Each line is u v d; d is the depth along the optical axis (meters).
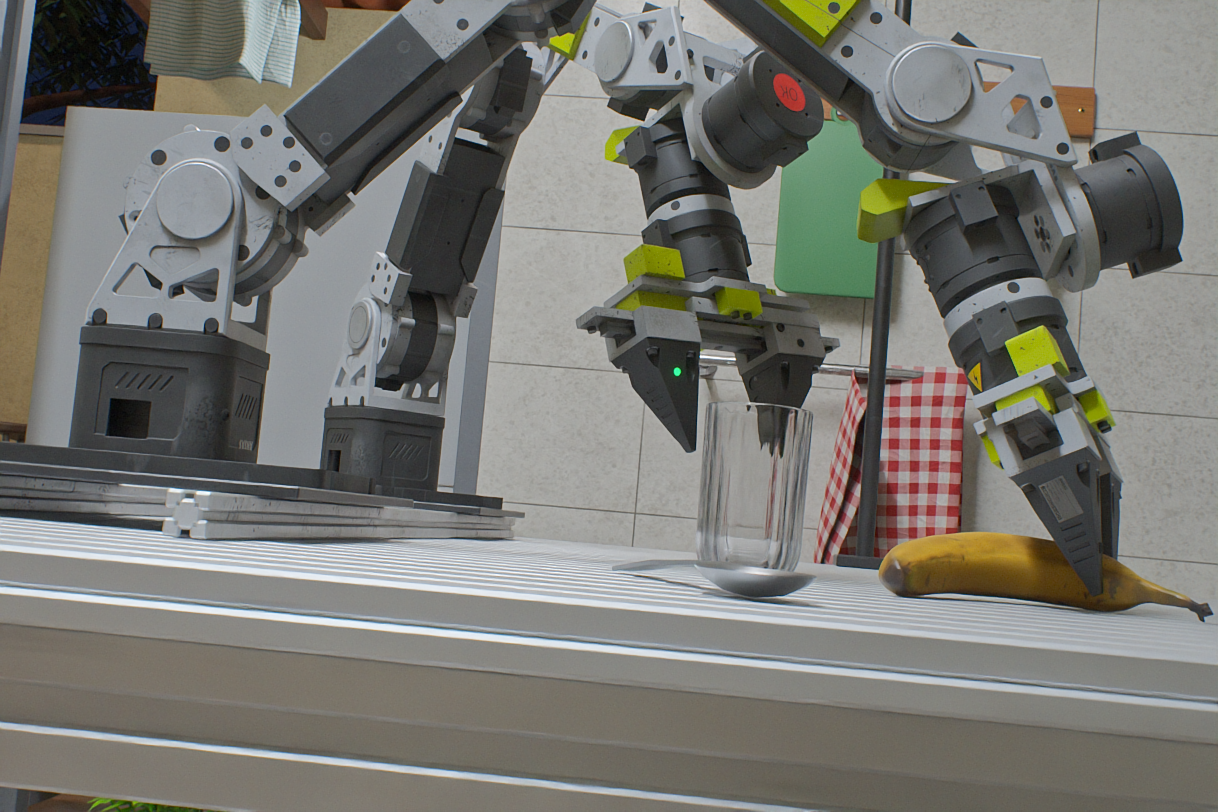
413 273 1.163
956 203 0.730
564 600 0.392
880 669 0.382
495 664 0.387
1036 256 0.781
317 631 0.393
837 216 1.949
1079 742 0.380
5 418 5.354
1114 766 0.379
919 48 0.730
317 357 2.513
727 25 2.036
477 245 1.179
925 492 1.874
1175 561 1.911
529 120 1.144
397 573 0.446
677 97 0.892
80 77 8.722
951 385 1.880
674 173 0.896
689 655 0.384
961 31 2.007
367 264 2.521
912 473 1.888
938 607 0.563
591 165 2.032
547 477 1.992
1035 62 0.730
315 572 0.409
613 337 0.838
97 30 8.603
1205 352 1.936
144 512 0.923
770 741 0.388
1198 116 1.968
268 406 2.513
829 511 1.865
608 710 0.393
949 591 0.669
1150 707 0.370
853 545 1.940
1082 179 0.740
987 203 0.728
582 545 1.320
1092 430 0.716
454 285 1.188
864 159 1.955
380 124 0.749
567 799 0.392
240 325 0.756
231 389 0.739
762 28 0.785
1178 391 1.933
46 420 2.551
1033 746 0.381
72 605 0.401
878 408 1.437
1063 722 0.371
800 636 0.384
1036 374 0.662
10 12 2.215
